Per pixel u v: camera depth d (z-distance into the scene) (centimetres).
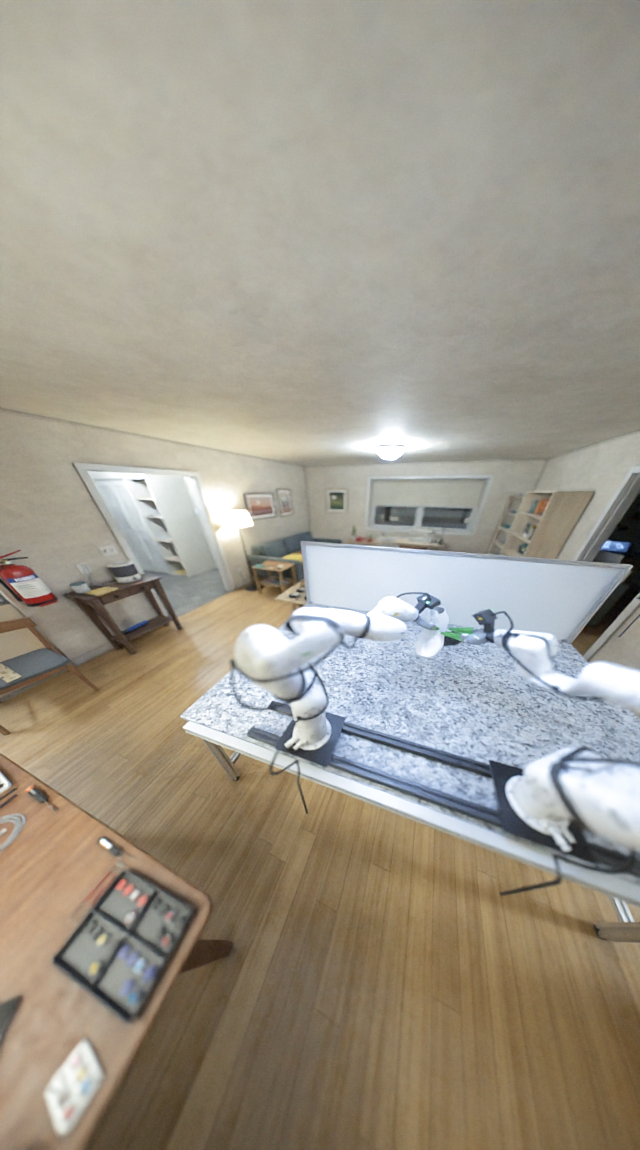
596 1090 60.9
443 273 54.6
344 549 143.3
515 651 59.0
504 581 124.5
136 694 178.2
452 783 67.5
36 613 178.0
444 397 126.4
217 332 75.4
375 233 46.2
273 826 108.5
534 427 184.1
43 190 39.8
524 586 122.7
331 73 28.5
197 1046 65.5
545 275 55.0
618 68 28.1
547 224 44.5
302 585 224.2
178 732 150.4
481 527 429.8
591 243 47.9
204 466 277.7
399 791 65.5
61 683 188.0
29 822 64.9
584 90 29.7
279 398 128.9
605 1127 57.3
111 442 197.1
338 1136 56.4
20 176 38.1
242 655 52.1
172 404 138.7
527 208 42.0
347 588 158.9
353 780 68.5
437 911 86.7
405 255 50.5
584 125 32.5
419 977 74.9
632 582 399.4
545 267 53.0
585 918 85.4
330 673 108.0
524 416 157.4
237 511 320.8
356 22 25.4
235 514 295.6
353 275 55.2
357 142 34.2
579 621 123.9
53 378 107.1
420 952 79.0
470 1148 55.4
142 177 38.1
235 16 25.1
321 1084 61.3
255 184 38.9
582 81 29.0
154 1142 55.8
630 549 359.5
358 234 46.4
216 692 97.6
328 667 111.7
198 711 89.1
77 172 37.6
